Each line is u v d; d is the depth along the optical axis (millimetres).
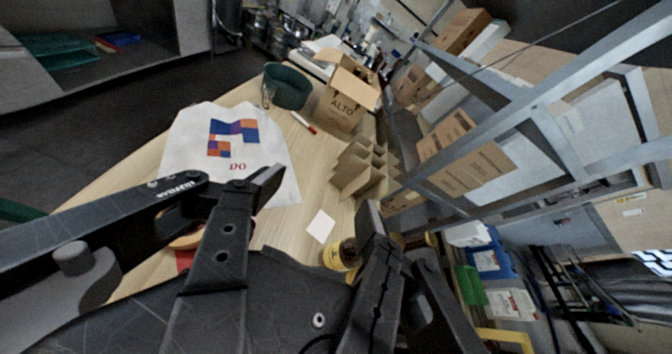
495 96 440
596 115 1171
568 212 2199
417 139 846
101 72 937
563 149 346
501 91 364
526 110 306
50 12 870
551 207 2338
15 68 572
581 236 2663
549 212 2341
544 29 552
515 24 673
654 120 1081
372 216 92
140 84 1221
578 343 2521
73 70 838
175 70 1491
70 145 786
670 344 2678
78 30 1003
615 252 2863
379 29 1512
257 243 324
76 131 833
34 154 683
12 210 287
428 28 996
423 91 1021
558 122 367
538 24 556
